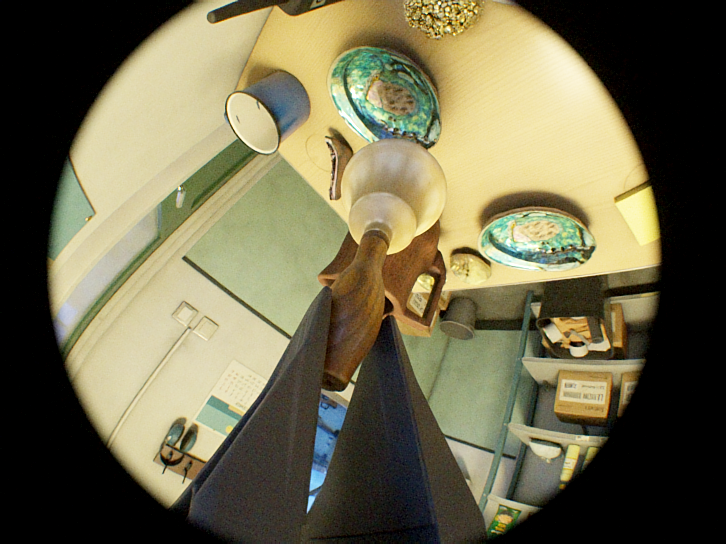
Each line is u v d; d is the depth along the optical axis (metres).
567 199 0.290
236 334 1.330
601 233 0.296
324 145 0.404
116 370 0.995
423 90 0.263
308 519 0.099
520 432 1.232
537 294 1.704
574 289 1.090
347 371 0.085
